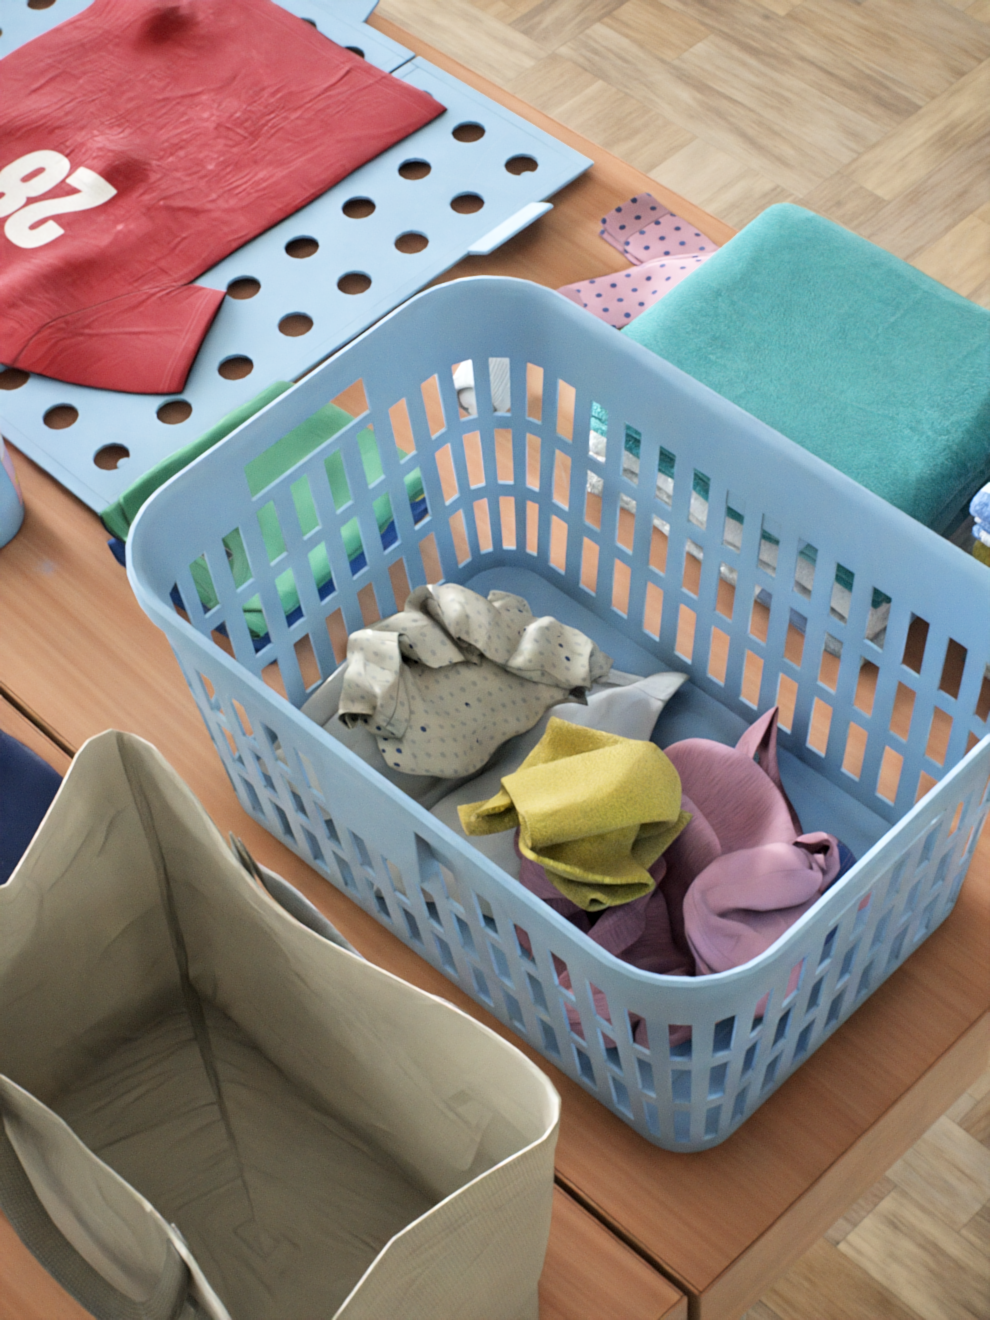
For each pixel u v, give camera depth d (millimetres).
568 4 3739
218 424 2097
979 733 1752
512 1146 1552
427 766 1852
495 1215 1476
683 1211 1714
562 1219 1715
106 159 2348
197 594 1818
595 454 2074
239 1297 1686
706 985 1497
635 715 1919
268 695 1642
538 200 2305
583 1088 1761
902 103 3569
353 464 1878
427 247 2275
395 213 2305
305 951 1604
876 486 1901
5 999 1685
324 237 2290
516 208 2300
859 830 1887
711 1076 1770
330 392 1825
